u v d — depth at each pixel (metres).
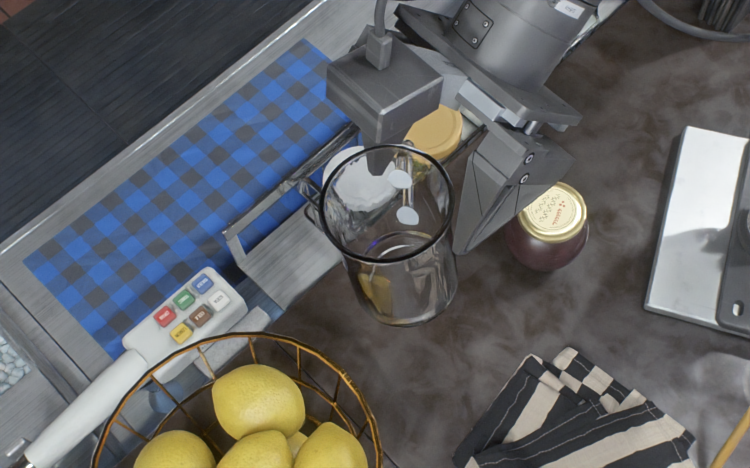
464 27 0.492
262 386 0.690
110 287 1.155
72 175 2.121
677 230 0.820
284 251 0.926
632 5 0.943
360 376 0.791
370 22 1.313
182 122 1.255
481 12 0.485
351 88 0.441
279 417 0.685
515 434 0.754
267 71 1.284
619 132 0.882
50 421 1.070
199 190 1.208
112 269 1.165
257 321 0.879
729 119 0.883
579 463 0.737
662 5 0.942
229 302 0.848
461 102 0.487
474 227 0.523
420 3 1.323
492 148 0.481
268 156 1.226
